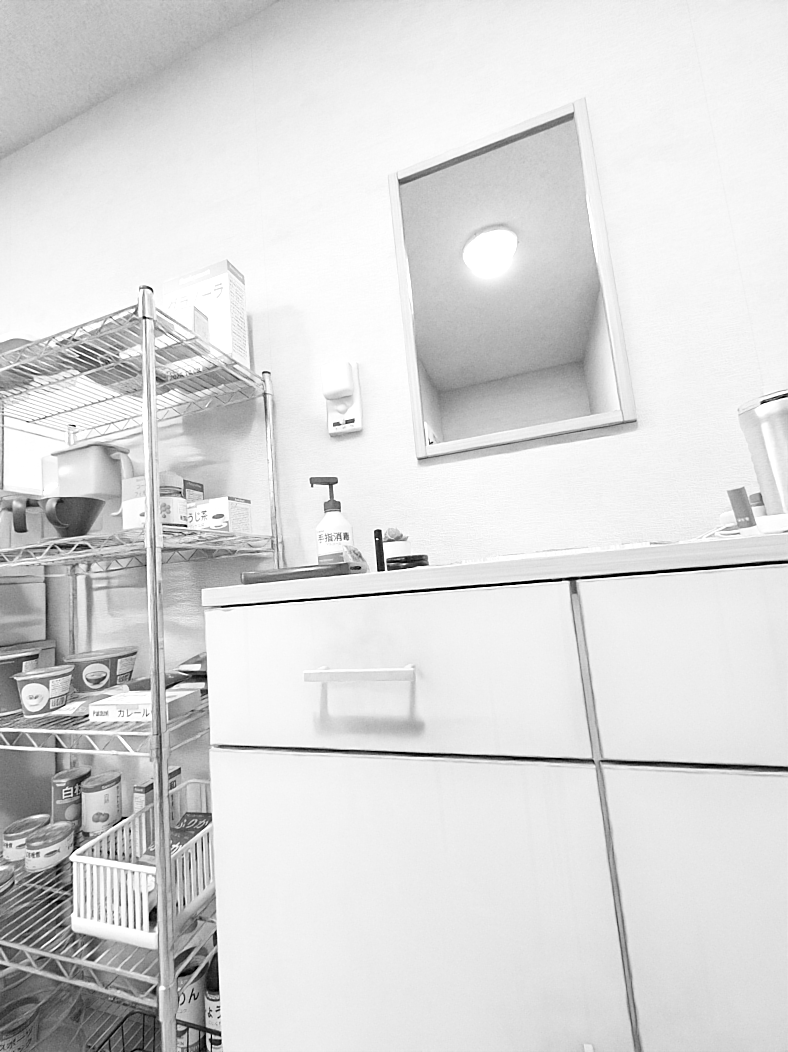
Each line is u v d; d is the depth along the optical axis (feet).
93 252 4.146
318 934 1.622
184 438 3.611
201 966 2.056
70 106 4.288
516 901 1.418
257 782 1.753
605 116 2.733
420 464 2.940
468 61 3.062
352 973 1.570
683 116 2.589
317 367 3.257
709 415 2.425
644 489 2.499
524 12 2.959
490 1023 1.414
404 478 2.968
